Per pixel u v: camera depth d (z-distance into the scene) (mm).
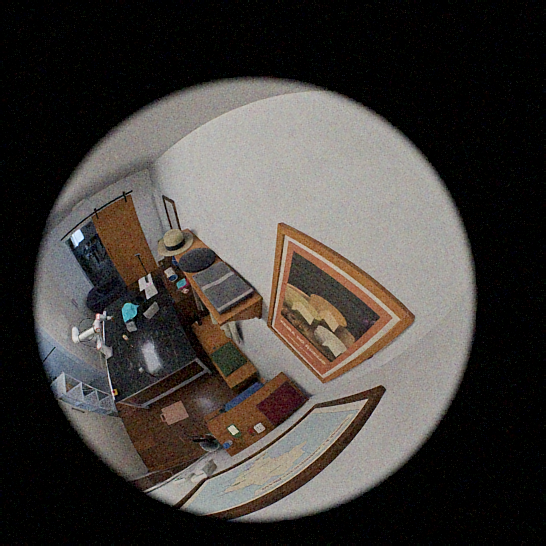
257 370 1854
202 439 1180
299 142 223
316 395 782
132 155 470
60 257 1286
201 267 867
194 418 1701
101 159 227
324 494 71
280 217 417
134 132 180
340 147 170
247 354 1812
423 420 62
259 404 807
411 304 215
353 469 91
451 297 121
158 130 265
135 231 2703
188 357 1568
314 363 640
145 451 1171
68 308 1403
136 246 2938
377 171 151
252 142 306
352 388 409
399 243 194
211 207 722
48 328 720
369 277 278
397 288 235
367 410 198
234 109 235
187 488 260
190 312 2268
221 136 361
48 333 693
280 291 596
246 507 88
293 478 140
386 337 282
